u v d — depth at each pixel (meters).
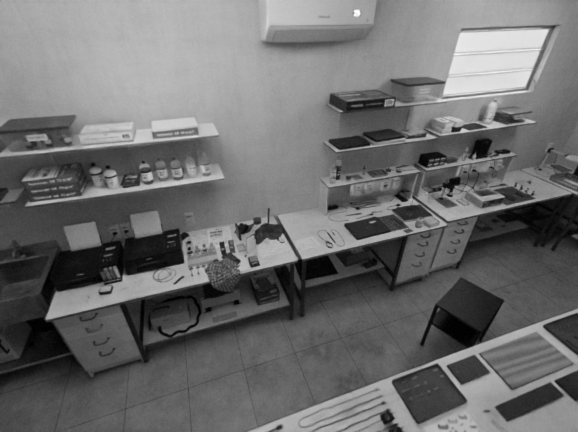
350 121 2.858
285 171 2.907
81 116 2.146
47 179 2.043
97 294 2.271
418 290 3.363
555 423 1.579
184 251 2.613
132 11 1.946
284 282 3.445
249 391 2.473
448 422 1.571
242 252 2.663
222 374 2.585
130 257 2.379
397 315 3.088
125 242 2.529
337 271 3.308
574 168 4.053
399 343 2.833
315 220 3.070
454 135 3.373
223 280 2.413
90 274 2.294
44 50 1.909
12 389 2.494
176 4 1.998
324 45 2.429
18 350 2.483
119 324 2.351
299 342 2.832
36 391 2.479
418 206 3.253
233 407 2.376
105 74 2.067
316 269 3.326
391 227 2.977
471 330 2.573
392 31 2.551
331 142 2.782
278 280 3.194
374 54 2.601
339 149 2.685
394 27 2.539
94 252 2.425
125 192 2.215
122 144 2.046
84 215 2.507
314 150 2.892
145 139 2.126
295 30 2.139
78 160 2.283
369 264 3.375
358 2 2.163
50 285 2.397
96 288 2.319
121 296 2.256
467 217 3.142
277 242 2.776
